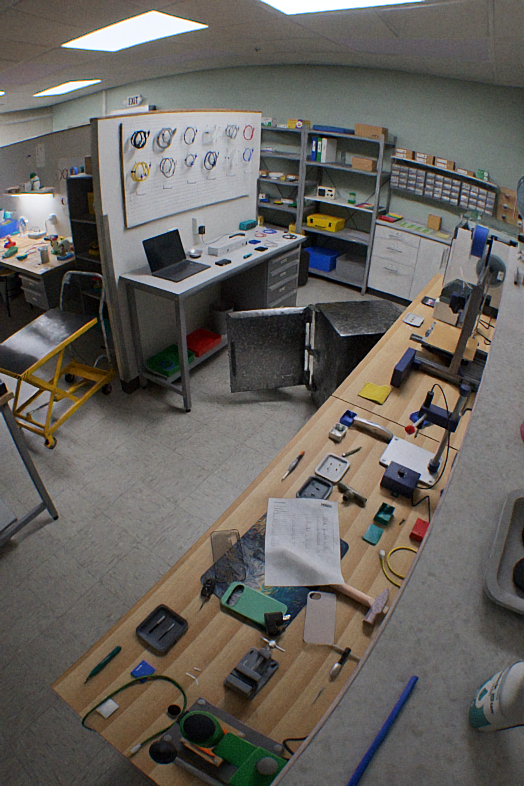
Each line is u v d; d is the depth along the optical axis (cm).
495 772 12.6
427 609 20.3
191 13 174.6
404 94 320.8
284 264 315.0
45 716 123.2
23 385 303.0
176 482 236.2
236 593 98.6
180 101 469.6
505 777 12.5
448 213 376.9
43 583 177.8
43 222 385.8
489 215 337.5
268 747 65.4
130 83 487.0
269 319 258.7
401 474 124.1
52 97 482.1
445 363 185.8
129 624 89.8
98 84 439.8
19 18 165.7
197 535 209.0
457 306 165.1
